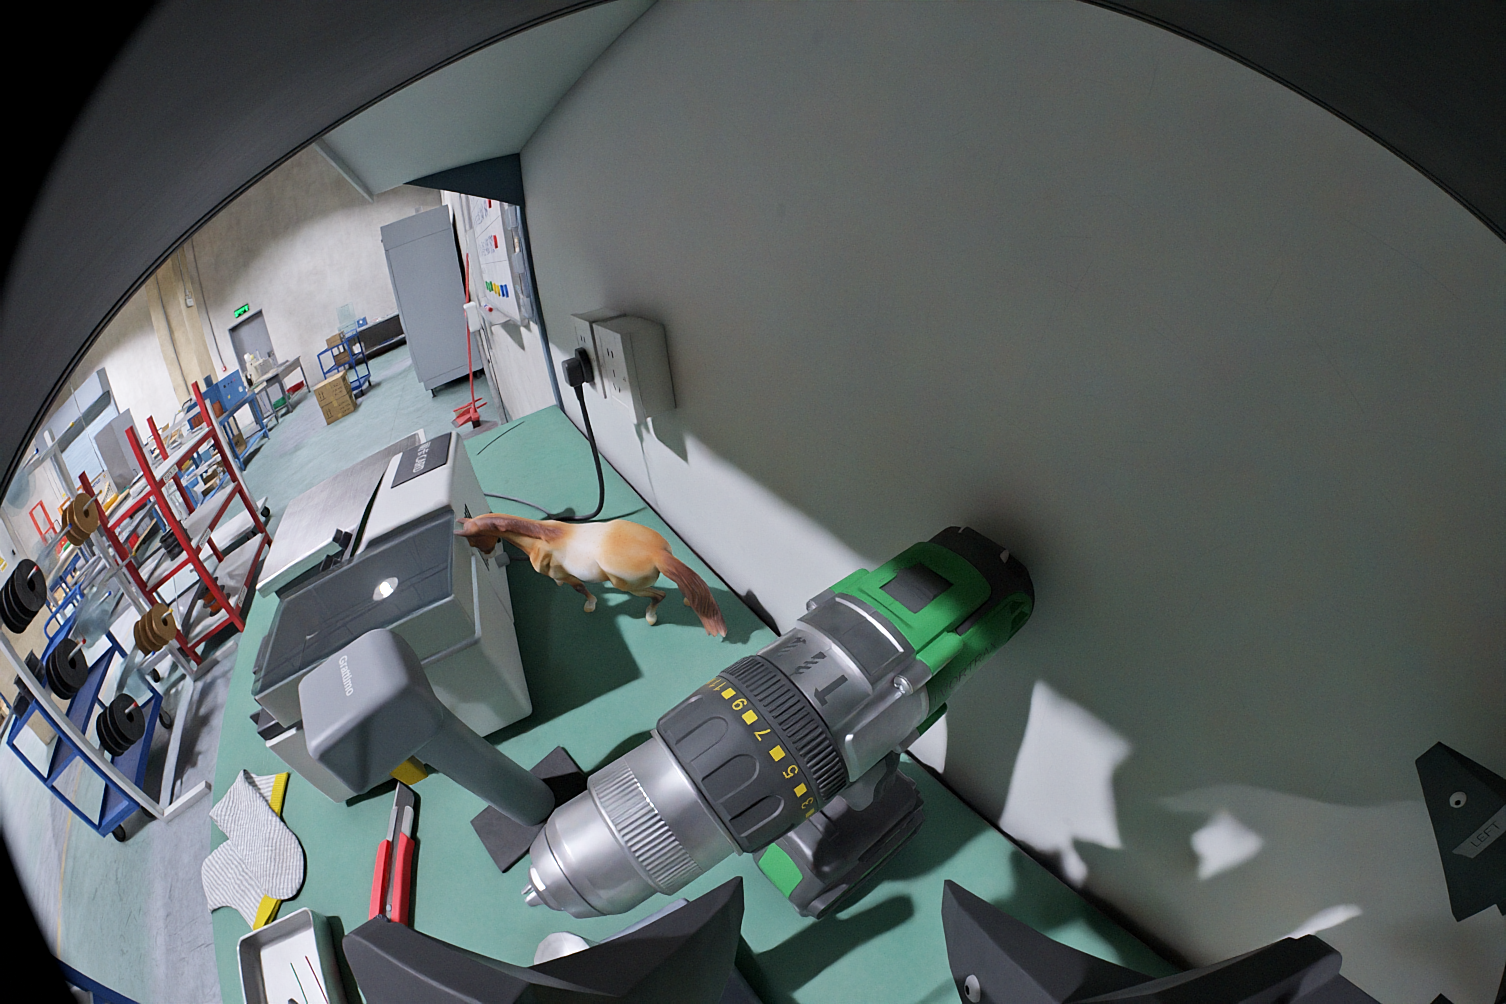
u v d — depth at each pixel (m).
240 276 3.507
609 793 0.117
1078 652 0.206
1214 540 0.138
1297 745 0.130
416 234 2.762
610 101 0.287
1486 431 0.050
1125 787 0.212
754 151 0.210
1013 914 0.257
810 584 0.378
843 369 0.244
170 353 2.293
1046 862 0.296
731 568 0.498
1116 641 0.188
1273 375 0.101
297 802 0.240
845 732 0.141
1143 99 0.086
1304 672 0.122
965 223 0.155
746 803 0.122
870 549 0.297
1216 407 0.120
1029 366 0.167
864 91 0.149
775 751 0.129
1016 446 0.188
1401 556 0.084
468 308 2.053
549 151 0.441
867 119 0.156
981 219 0.150
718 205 0.254
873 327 0.216
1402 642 0.088
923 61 0.124
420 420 3.243
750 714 0.133
